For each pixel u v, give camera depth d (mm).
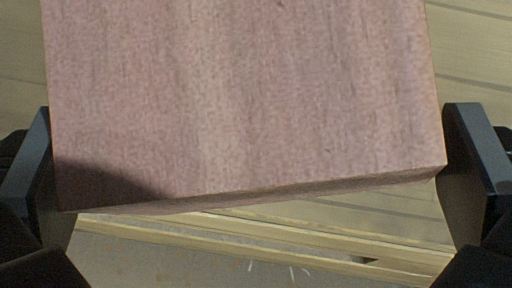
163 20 151
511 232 128
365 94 144
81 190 150
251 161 146
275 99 146
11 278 112
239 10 149
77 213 173
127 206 156
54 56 154
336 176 143
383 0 145
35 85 342
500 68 366
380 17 145
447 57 365
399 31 144
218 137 147
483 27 370
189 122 148
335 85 145
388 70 143
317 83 145
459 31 368
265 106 146
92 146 151
